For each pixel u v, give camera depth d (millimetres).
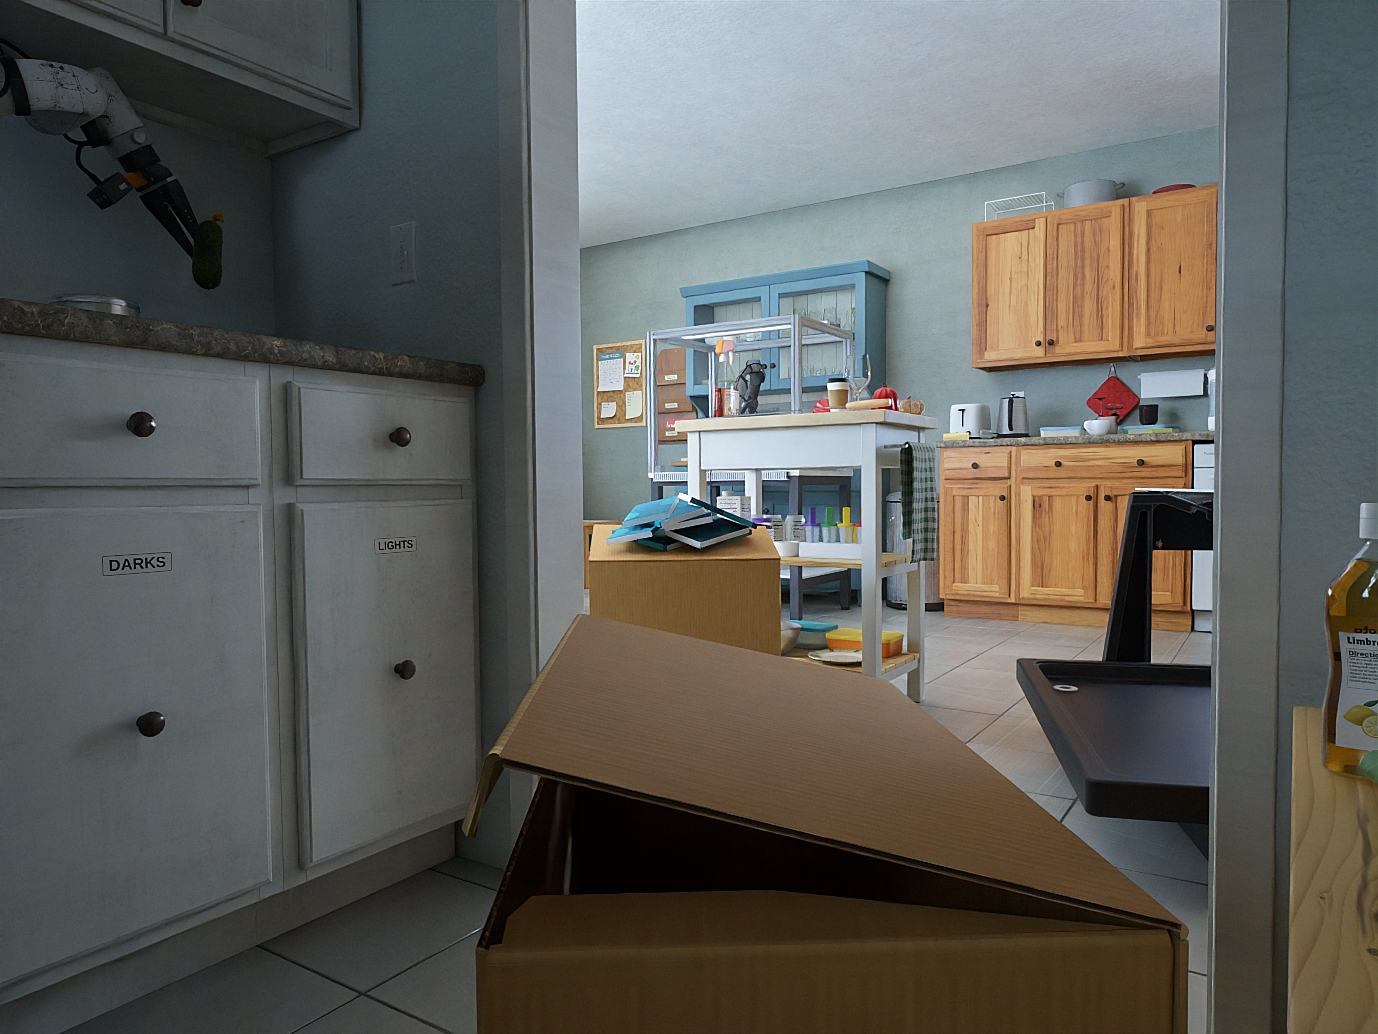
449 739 1601
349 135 1839
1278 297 987
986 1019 393
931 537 2735
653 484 5031
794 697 692
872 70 3910
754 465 2806
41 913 1082
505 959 384
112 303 1280
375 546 1466
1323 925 486
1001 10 3423
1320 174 975
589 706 509
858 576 5214
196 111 1788
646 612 2407
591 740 441
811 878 895
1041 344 4733
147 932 1202
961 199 5250
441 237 1706
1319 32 970
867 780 499
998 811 503
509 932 396
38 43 1511
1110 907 395
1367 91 950
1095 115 4411
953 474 4702
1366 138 952
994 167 5125
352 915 1507
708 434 2892
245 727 1289
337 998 1261
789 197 5627
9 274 1587
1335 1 962
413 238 1742
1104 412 4860
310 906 1487
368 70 1800
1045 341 4733
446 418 1585
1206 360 4615
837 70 3907
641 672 647
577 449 1690
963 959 391
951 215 5284
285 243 1968
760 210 5887
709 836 889
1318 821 634
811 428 2697
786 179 5295
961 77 3985
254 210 1956
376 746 1474
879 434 2605
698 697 608
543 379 1612
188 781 1223
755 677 739
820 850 894
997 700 2954
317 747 1385
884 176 5258
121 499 1168
